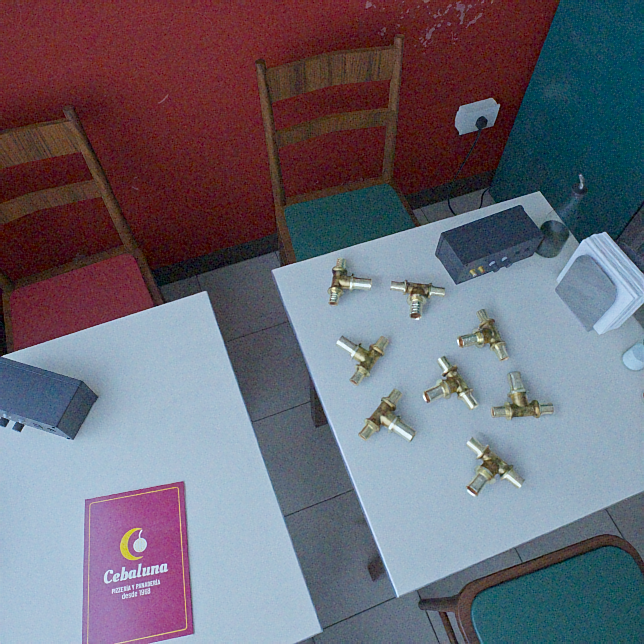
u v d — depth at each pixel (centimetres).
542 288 100.8
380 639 136.3
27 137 110.8
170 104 132.8
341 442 85.9
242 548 77.9
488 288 100.7
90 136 131.9
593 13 134.4
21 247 152.8
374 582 143.0
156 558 76.9
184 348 94.3
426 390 87.4
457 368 90.3
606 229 154.0
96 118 128.6
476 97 170.0
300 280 101.5
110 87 123.4
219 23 120.4
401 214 146.5
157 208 159.6
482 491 82.1
